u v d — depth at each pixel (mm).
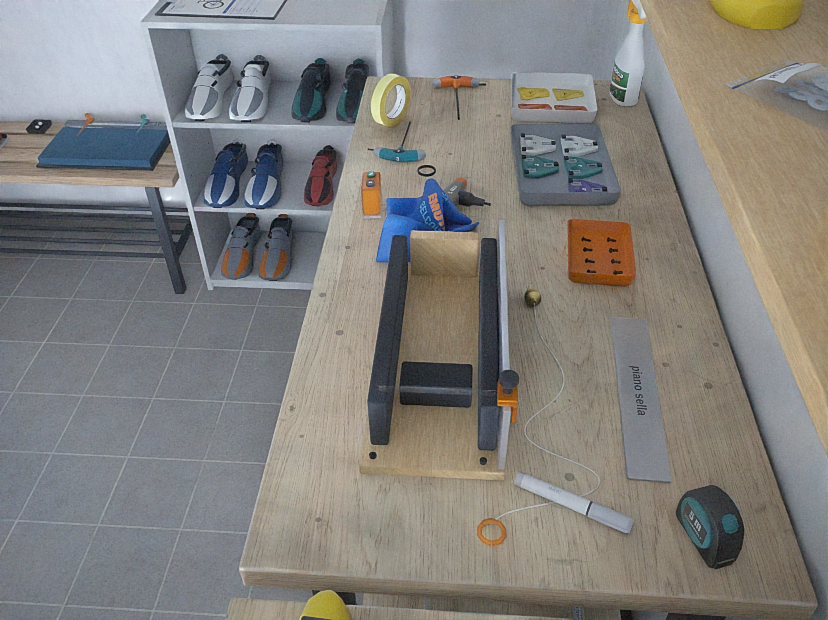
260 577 822
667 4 788
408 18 2215
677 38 724
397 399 969
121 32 2308
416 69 2316
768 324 957
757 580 795
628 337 1062
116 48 2344
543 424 954
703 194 1236
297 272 2548
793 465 873
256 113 2123
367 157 1442
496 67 2293
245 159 2465
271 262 2503
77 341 2384
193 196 2344
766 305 465
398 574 806
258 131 2464
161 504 1933
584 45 2230
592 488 882
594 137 1471
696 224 1267
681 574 801
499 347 947
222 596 1747
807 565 831
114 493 1961
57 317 2469
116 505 1934
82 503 1940
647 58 1660
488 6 2175
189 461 2032
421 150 1425
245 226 2687
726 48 705
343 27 1929
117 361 2315
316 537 840
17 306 2513
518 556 819
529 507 863
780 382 916
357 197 1341
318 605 718
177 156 2219
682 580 796
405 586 812
